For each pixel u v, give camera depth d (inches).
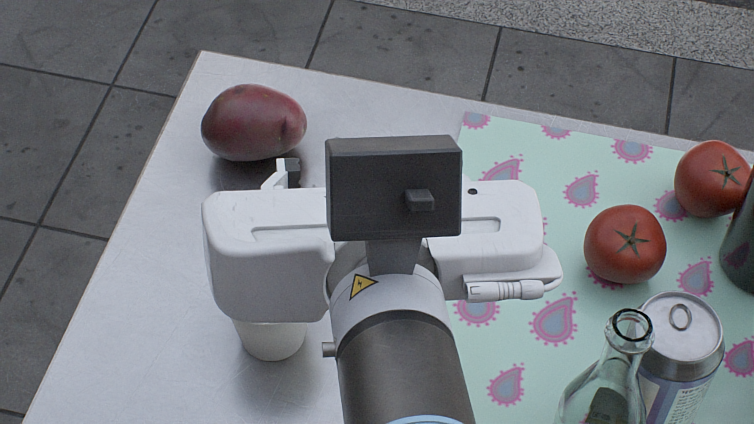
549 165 40.39
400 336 22.65
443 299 24.66
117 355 35.67
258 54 78.20
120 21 79.98
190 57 77.94
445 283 26.07
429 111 42.06
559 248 38.21
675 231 38.70
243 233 25.99
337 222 22.87
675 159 40.63
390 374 21.88
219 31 79.51
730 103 76.03
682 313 31.16
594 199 39.49
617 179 40.04
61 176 71.49
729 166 37.75
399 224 23.04
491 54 78.51
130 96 75.68
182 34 79.28
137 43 78.69
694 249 38.26
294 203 27.00
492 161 40.46
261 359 35.53
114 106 75.12
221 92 39.37
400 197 22.88
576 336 36.14
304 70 43.24
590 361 35.60
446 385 21.85
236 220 26.39
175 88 76.18
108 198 70.49
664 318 31.05
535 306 36.80
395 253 23.67
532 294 25.66
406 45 78.93
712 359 30.48
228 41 78.93
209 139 38.84
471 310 36.68
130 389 34.95
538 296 25.73
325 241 25.85
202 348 35.86
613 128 41.68
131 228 38.65
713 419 34.44
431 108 42.15
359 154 22.54
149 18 80.20
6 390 62.38
